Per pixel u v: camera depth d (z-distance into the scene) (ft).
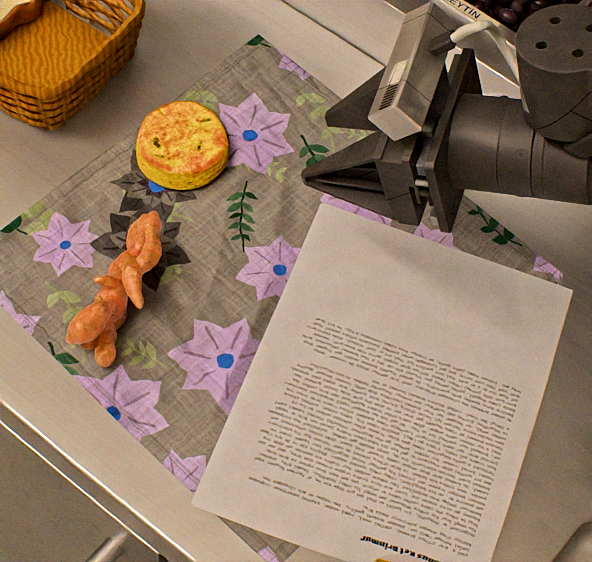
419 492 3.032
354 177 2.835
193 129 3.462
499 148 2.594
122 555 3.368
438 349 3.235
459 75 2.684
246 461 3.061
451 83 2.677
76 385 3.158
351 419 3.127
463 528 2.985
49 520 3.703
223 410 3.132
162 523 2.976
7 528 4.297
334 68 3.711
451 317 3.285
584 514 3.009
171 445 3.079
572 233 3.438
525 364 3.221
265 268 3.348
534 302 3.315
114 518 3.143
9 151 3.521
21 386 3.151
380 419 3.128
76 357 3.195
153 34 3.757
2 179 3.472
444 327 3.269
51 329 3.234
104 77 3.576
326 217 3.434
